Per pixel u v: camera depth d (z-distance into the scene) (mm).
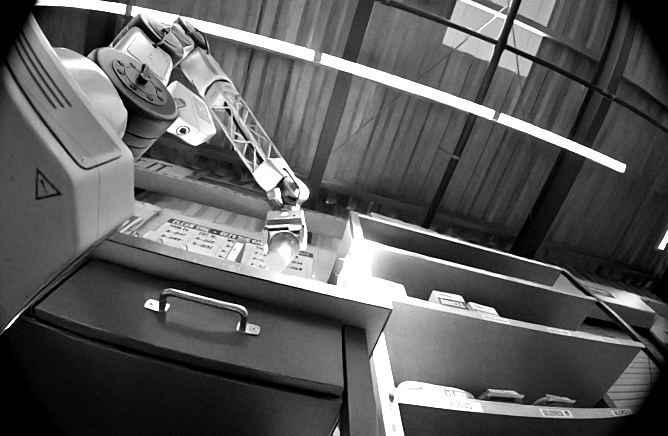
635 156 3462
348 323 550
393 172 3547
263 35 2994
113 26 2743
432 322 1085
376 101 3246
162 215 2032
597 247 3964
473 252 1746
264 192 3113
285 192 874
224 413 420
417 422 726
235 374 401
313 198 3177
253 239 2073
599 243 3944
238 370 398
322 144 2972
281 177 901
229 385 396
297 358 434
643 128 3347
